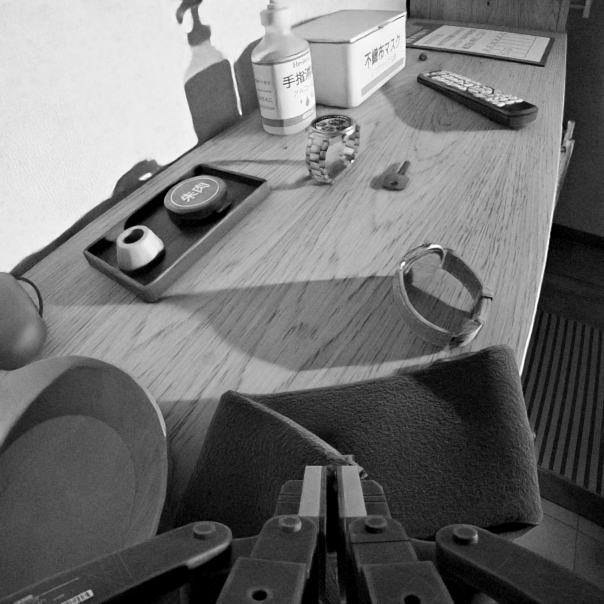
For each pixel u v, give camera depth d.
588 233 1.435
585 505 0.786
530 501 0.140
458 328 0.233
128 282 0.283
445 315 0.242
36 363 0.215
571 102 1.219
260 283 0.287
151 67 0.403
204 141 0.503
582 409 0.967
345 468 0.113
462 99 0.472
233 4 0.471
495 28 0.805
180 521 0.151
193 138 0.486
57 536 0.158
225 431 0.176
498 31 0.764
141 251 0.301
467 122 0.443
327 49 0.470
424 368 0.216
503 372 0.184
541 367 1.099
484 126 0.431
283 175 0.399
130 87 0.390
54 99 0.326
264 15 0.400
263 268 0.299
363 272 0.282
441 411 0.181
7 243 0.323
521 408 0.170
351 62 0.467
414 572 0.053
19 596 0.051
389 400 0.191
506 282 0.254
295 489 0.106
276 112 0.449
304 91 0.449
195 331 0.260
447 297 0.253
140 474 0.177
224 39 0.478
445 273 0.269
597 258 1.399
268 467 0.150
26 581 0.144
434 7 0.896
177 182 0.389
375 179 0.372
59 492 0.175
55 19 0.301
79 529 0.160
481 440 0.163
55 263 0.338
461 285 0.259
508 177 0.348
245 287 0.286
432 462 0.162
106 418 0.205
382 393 0.196
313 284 0.280
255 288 0.284
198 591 0.065
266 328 0.255
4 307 0.252
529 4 0.763
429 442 0.170
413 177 0.367
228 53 0.491
